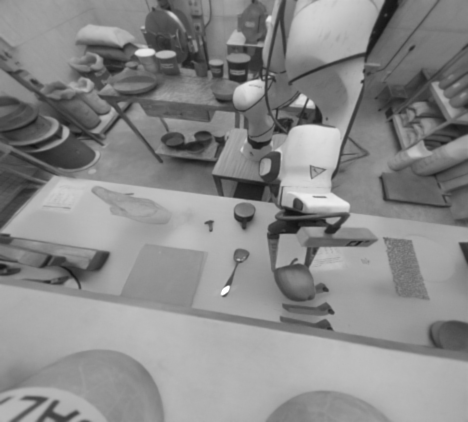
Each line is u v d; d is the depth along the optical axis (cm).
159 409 12.3
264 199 148.8
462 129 166.9
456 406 12.9
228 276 54.3
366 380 13.6
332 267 55.8
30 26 151.6
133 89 107.2
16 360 13.9
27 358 14.0
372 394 13.2
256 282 53.6
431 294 52.5
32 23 152.4
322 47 20.3
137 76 113.5
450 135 165.8
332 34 19.3
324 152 22.9
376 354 14.3
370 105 240.4
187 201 67.1
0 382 13.3
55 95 165.4
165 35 172.2
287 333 15.0
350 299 51.6
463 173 158.1
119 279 53.5
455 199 159.7
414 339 47.1
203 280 53.7
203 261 55.7
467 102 142.7
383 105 226.2
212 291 52.2
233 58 102.4
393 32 179.4
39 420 8.1
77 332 14.8
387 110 228.5
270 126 63.1
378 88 235.5
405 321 49.1
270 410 12.7
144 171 180.2
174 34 171.8
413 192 160.9
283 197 27.8
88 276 53.8
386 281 54.1
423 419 12.6
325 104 28.2
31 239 59.3
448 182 168.6
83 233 60.5
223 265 55.9
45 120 142.5
